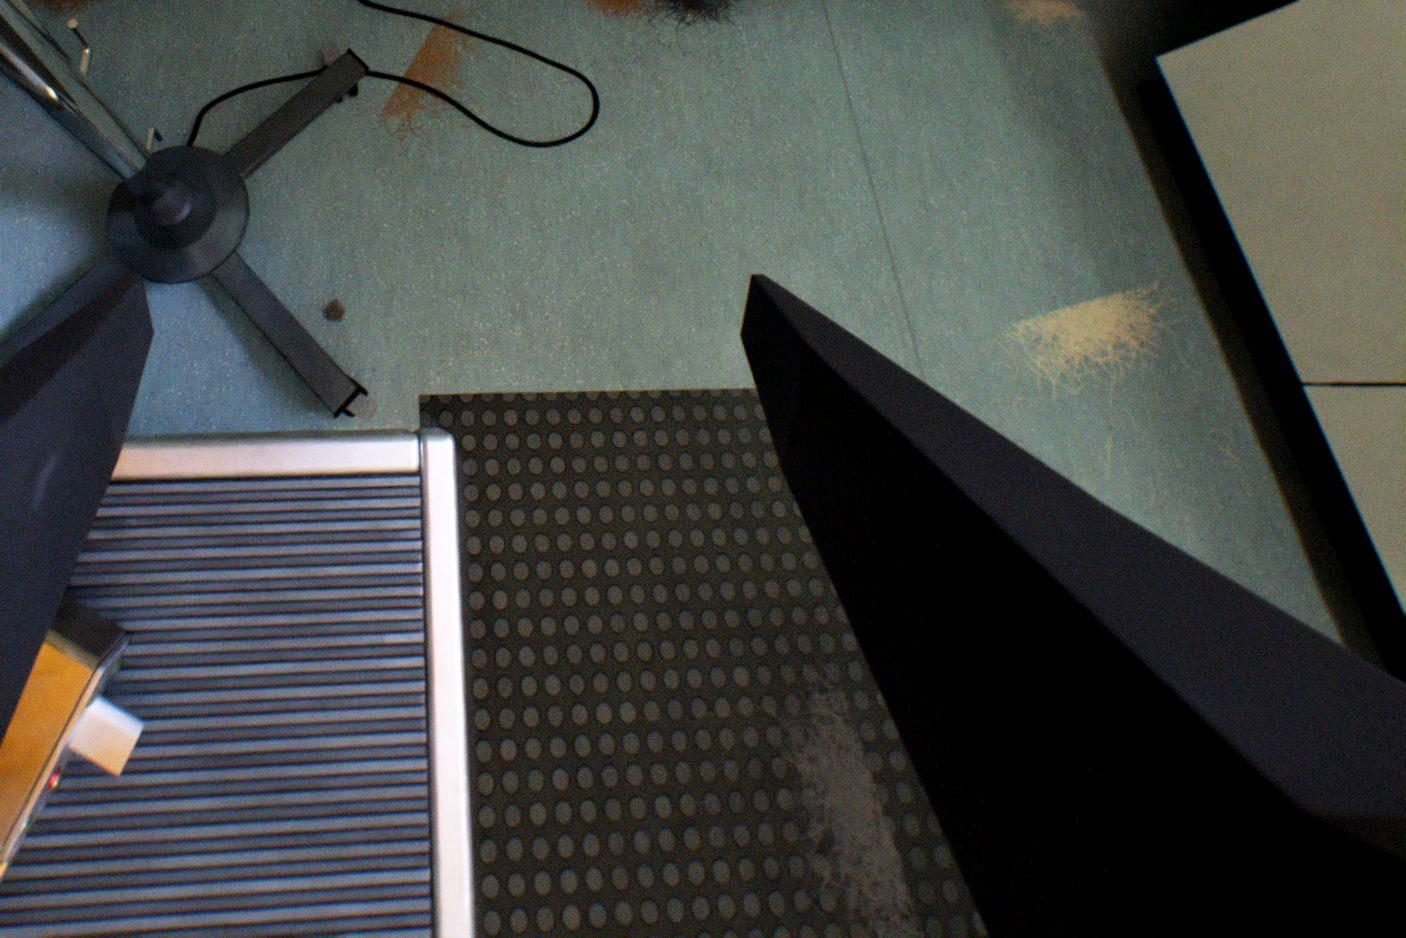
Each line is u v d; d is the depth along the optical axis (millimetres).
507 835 824
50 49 491
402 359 1009
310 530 241
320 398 892
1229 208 1061
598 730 866
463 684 229
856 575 75
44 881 205
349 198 1088
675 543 944
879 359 77
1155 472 1023
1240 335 1105
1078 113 1229
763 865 830
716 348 1044
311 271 1045
